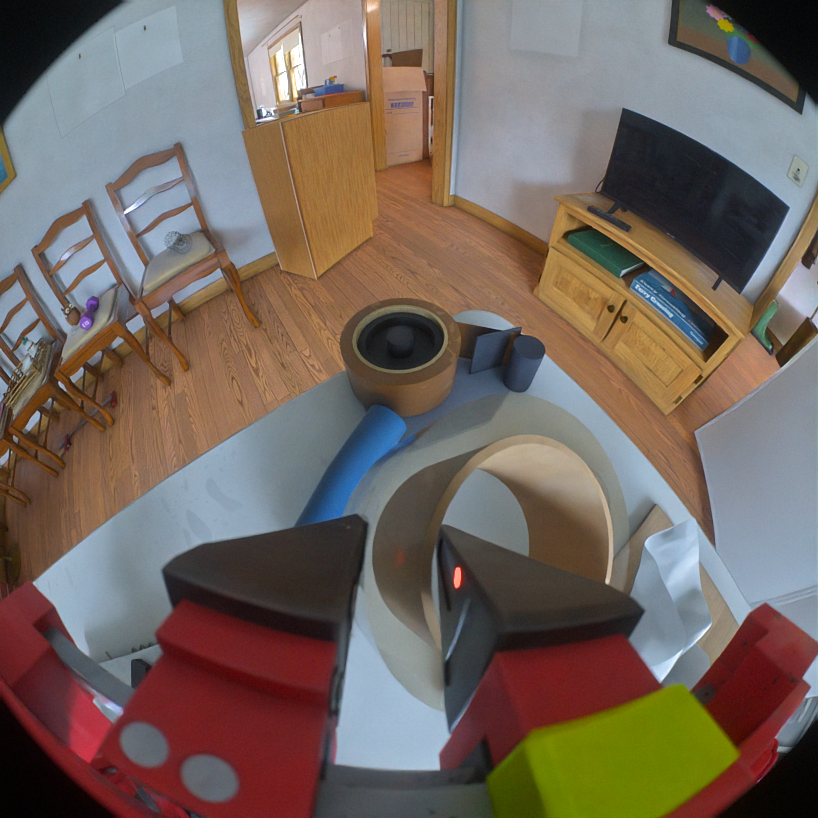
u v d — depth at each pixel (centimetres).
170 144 77.1
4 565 53.2
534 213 157.5
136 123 56.0
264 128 86.1
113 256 95.7
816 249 63.2
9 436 60.8
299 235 134.7
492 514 23.3
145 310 92.8
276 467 25.3
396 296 147.6
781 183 33.7
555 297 136.0
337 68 185.2
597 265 111.0
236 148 101.0
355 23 122.4
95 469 98.6
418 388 24.0
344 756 13.0
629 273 109.8
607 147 93.9
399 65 196.5
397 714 15.3
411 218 194.5
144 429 110.4
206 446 106.7
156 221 95.8
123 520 21.7
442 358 24.5
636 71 51.7
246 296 153.5
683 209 71.8
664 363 100.6
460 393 28.7
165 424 111.8
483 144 150.4
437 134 159.4
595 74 67.4
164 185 87.0
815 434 40.6
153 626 16.8
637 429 109.0
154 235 106.0
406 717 15.2
